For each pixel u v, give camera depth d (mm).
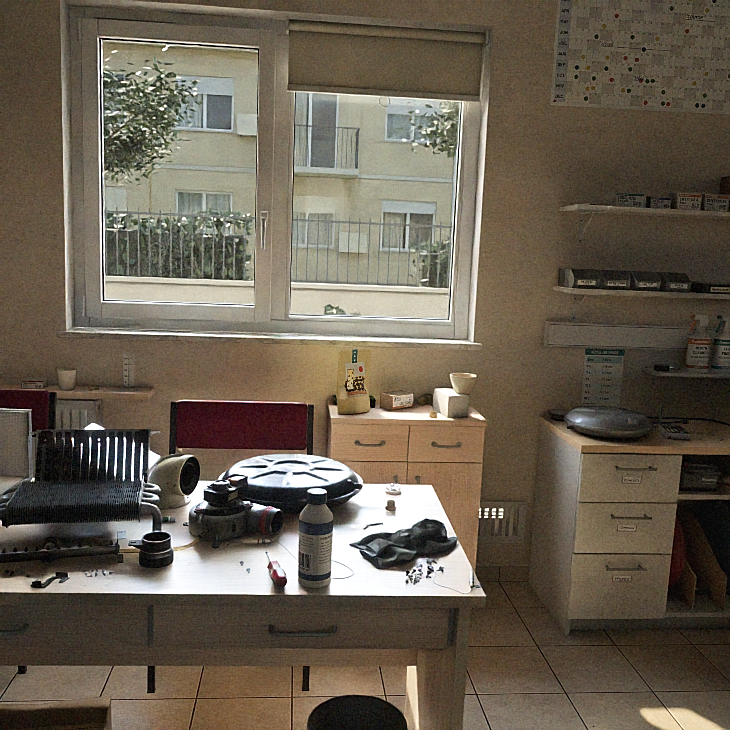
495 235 3103
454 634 1572
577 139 3071
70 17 2937
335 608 1544
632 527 2826
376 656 2063
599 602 2864
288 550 1693
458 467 2885
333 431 2819
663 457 2794
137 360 3053
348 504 2012
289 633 1510
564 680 2582
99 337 2991
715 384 3291
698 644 2865
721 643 2878
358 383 2899
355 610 1548
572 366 3221
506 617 3013
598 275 3026
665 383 3270
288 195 3120
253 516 1761
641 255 3171
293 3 2893
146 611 1518
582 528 2810
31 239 2943
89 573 1535
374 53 3019
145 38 2955
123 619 1518
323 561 1505
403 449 2854
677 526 2946
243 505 1765
